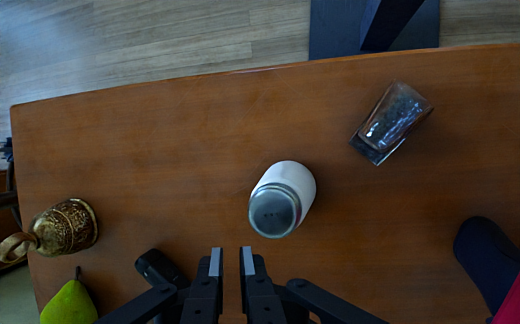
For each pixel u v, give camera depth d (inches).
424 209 11.36
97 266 14.77
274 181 9.15
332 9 43.88
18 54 57.68
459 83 10.80
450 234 11.20
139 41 51.35
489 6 39.50
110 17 52.33
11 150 28.51
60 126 14.70
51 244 12.37
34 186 15.36
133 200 14.03
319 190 12.17
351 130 11.76
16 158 15.54
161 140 13.52
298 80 12.07
